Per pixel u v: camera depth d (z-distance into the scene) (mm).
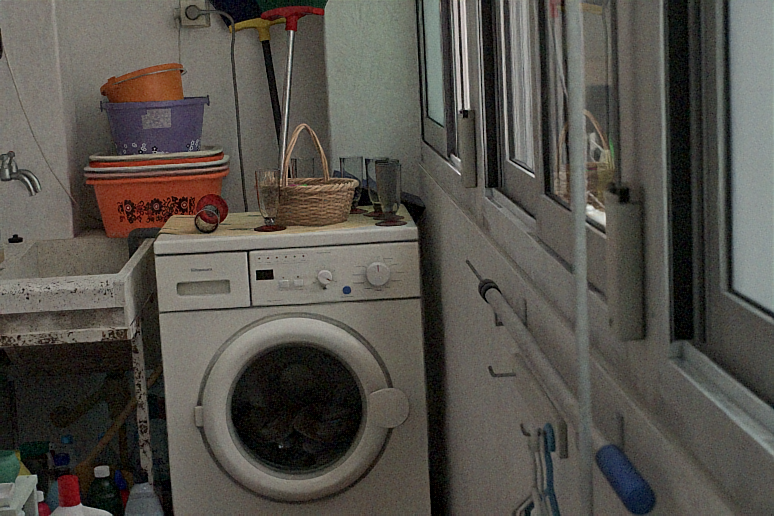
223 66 4103
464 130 2585
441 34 3222
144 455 3422
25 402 4016
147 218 3872
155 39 4082
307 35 4104
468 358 2848
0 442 3797
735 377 1181
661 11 1192
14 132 3906
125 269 3333
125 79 3840
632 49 1302
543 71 1915
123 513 3439
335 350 3296
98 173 3851
